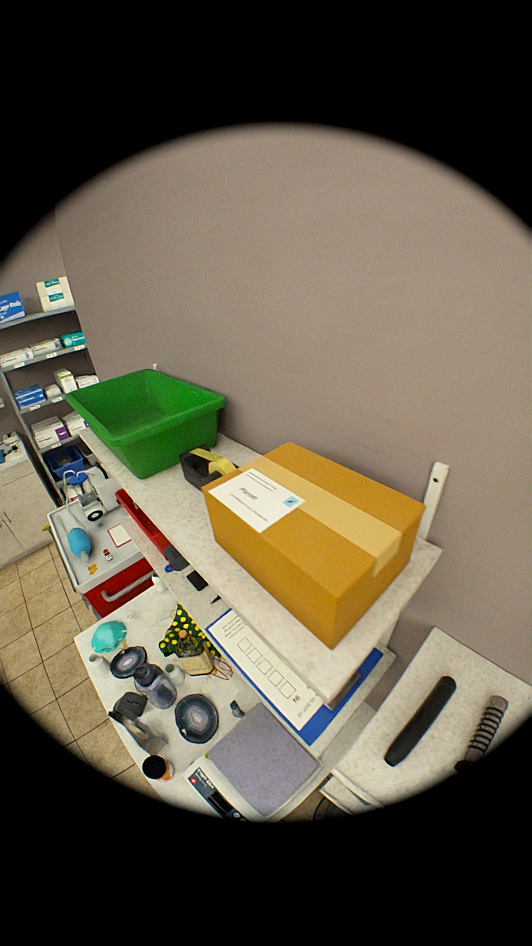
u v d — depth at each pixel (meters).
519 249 0.215
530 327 0.239
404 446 0.393
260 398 0.570
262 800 0.595
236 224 0.424
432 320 0.300
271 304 0.449
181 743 0.759
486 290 0.252
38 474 2.390
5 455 2.178
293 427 0.537
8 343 2.184
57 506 2.705
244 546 0.356
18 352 2.019
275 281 0.424
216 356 0.615
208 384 0.687
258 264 0.431
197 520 0.478
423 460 0.381
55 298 2.053
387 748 0.351
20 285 2.068
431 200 0.245
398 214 0.272
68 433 2.546
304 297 0.402
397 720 0.379
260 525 0.320
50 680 1.630
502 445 0.302
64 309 2.075
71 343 2.222
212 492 0.371
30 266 2.057
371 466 0.447
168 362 0.789
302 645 0.311
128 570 1.268
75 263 1.030
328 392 0.446
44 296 2.004
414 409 0.360
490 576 0.376
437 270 0.274
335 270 0.352
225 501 0.356
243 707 0.841
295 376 0.480
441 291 0.281
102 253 0.812
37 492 2.343
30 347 2.133
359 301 0.349
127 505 0.956
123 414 0.827
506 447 0.300
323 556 0.283
